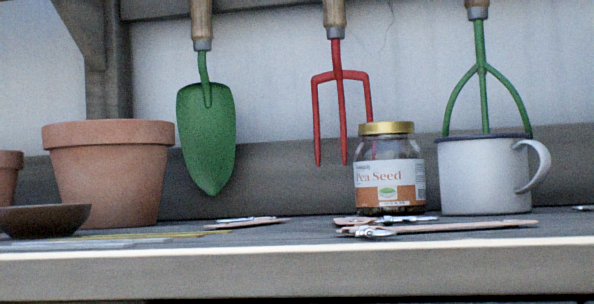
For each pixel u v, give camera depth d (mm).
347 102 1040
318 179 1010
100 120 862
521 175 773
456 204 778
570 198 936
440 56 1014
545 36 984
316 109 995
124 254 456
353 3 1045
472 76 1003
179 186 1055
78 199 879
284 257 430
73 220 712
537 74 984
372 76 1034
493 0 1002
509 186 765
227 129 1020
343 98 988
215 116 1027
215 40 1089
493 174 764
